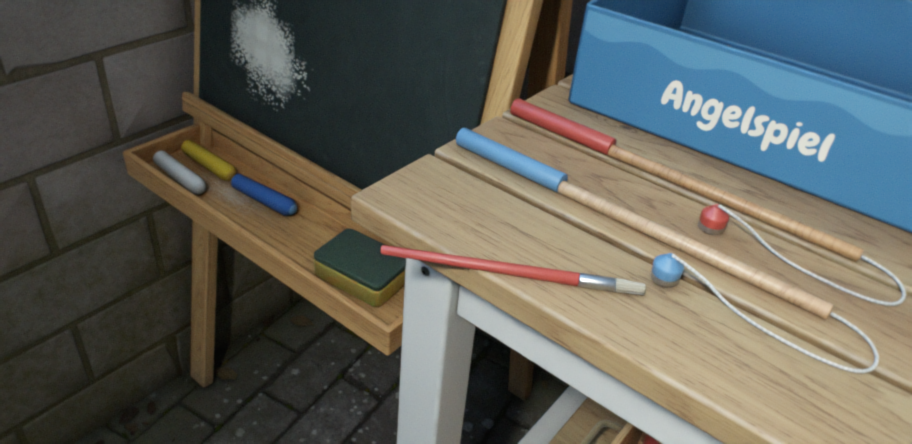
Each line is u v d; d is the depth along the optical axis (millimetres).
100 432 1126
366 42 746
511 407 1232
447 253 448
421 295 532
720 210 480
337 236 806
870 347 408
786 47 742
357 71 766
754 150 548
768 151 541
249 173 953
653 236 474
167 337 1174
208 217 843
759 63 517
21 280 918
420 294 532
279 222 871
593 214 494
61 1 809
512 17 641
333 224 877
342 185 810
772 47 750
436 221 473
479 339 1357
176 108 993
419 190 501
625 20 565
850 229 505
